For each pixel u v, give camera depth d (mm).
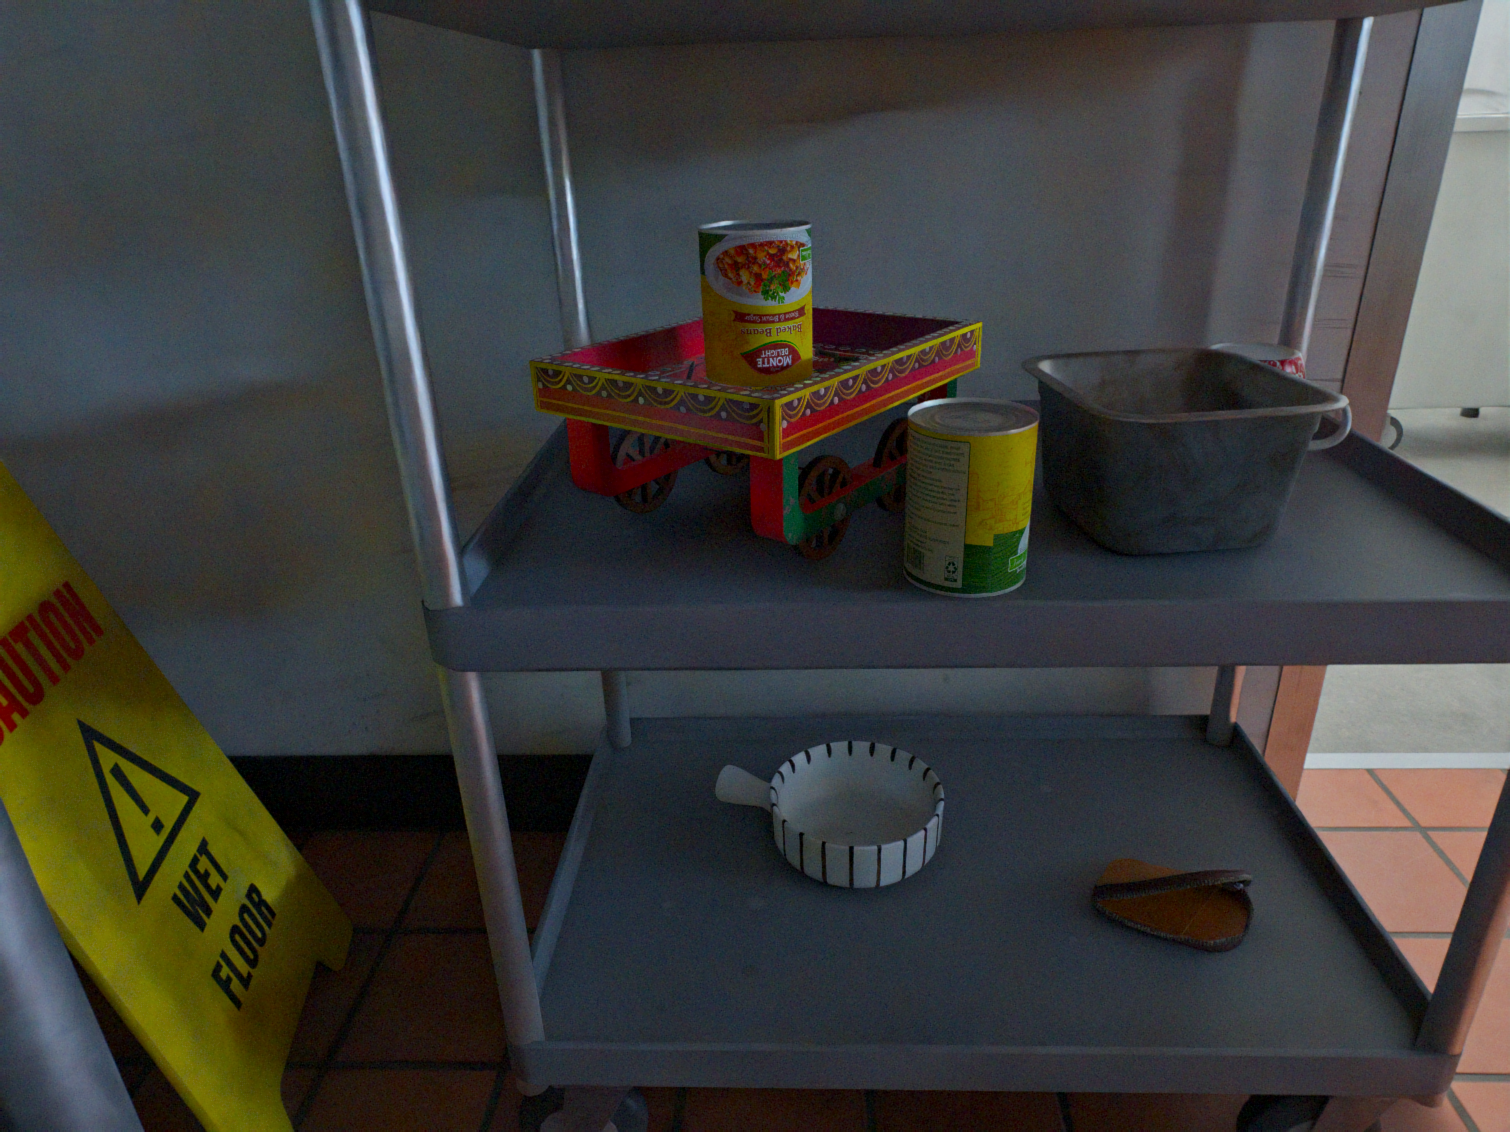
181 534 1038
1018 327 917
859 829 907
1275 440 597
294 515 1024
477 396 964
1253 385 676
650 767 1019
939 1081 687
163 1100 856
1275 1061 667
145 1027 694
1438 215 2021
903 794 942
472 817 611
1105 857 876
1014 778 983
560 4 498
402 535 1029
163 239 914
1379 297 892
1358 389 927
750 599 599
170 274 927
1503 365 2146
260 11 833
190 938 773
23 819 653
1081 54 823
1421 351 2140
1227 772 981
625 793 981
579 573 642
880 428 913
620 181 878
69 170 892
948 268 898
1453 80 819
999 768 999
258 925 866
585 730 1121
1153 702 1077
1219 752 1012
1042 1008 731
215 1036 762
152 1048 699
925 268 899
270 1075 810
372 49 445
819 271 903
